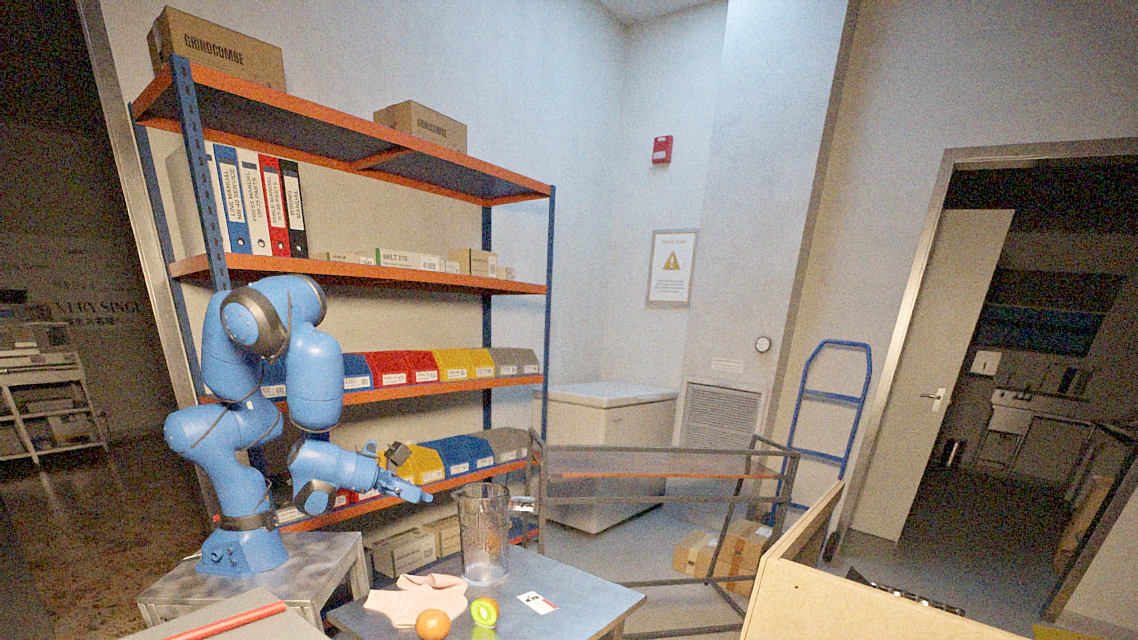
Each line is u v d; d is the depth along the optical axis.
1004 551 3.364
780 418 2.963
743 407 2.869
